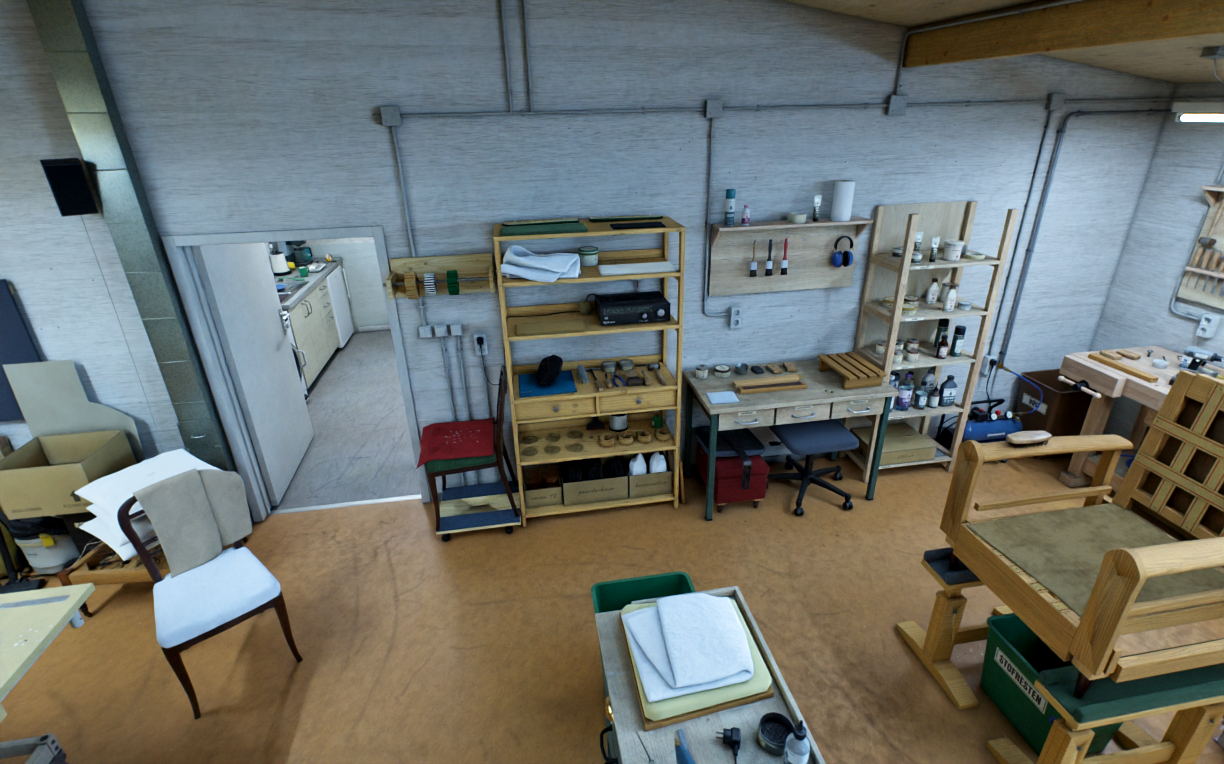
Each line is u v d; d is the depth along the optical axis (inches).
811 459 155.29
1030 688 93.22
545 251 137.61
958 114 141.20
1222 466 83.23
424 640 116.95
